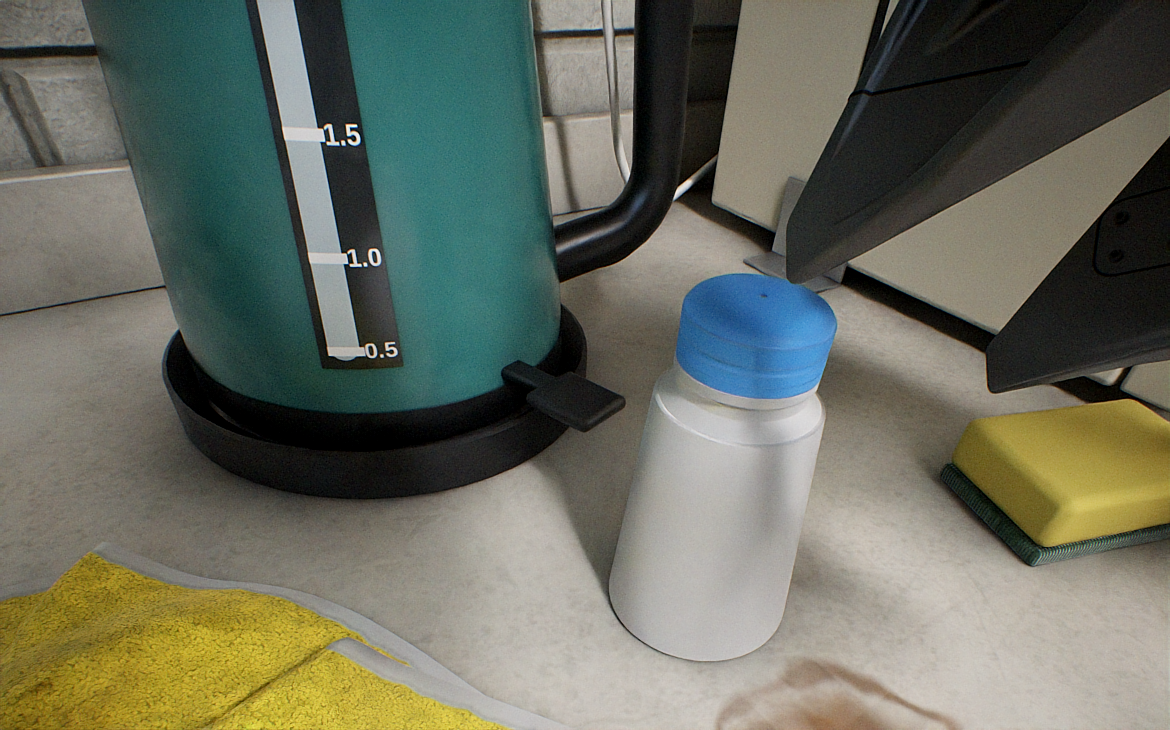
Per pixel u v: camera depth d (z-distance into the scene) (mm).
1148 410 301
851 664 230
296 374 243
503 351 266
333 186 207
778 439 176
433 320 241
